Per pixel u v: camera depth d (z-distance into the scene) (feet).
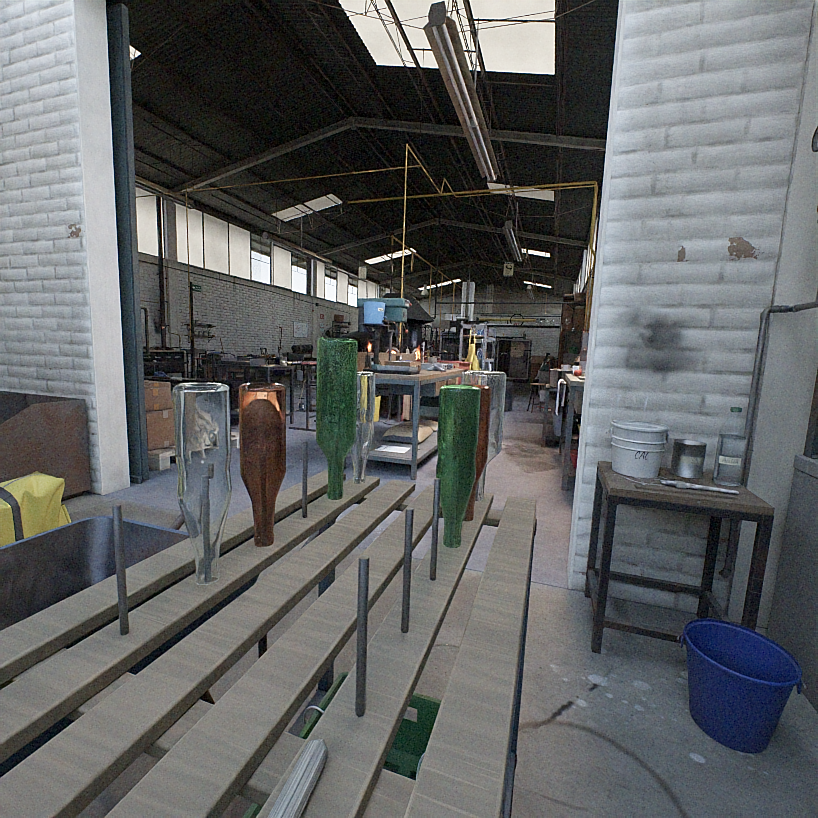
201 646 1.285
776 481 5.314
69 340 9.184
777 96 4.879
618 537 6.003
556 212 36.535
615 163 5.486
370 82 24.349
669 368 5.549
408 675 1.202
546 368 35.316
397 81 23.938
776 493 5.329
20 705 1.051
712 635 4.328
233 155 31.842
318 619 1.436
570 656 4.882
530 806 3.230
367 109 28.146
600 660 4.834
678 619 5.656
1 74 8.933
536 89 21.664
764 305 5.165
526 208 40.210
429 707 2.725
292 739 1.054
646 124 5.329
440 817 0.835
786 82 4.840
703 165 5.193
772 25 4.817
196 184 34.035
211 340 40.879
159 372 21.326
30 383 9.755
